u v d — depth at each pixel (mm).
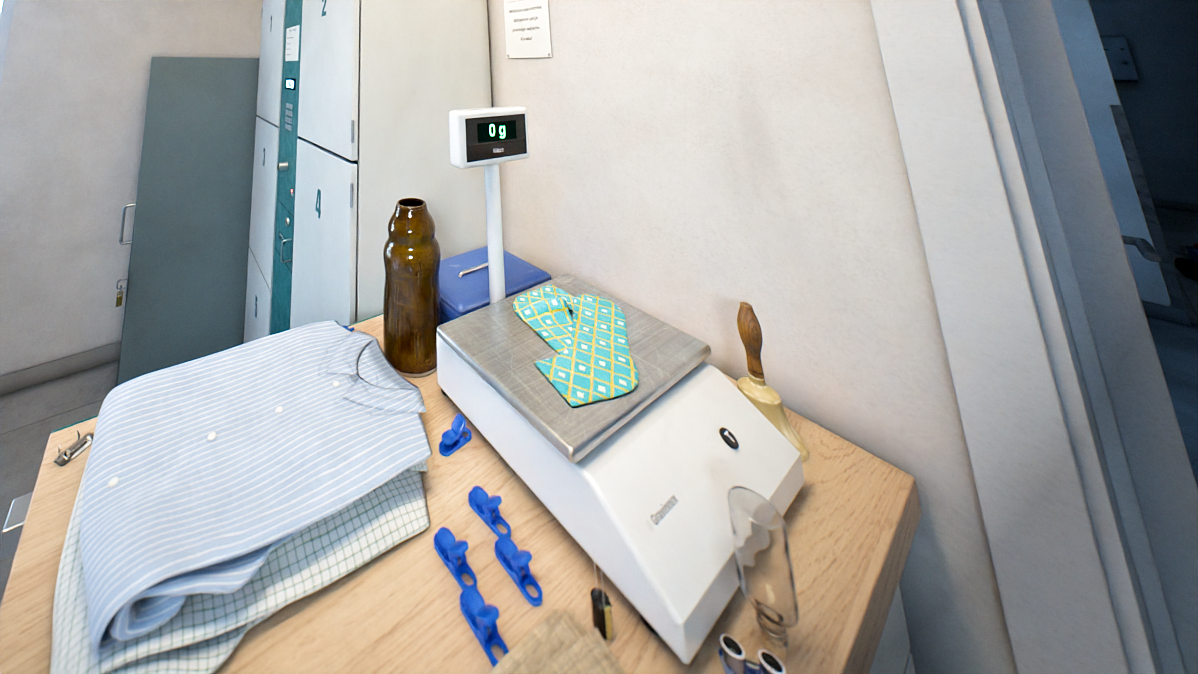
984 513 437
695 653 324
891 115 523
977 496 447
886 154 524
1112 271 470
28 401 1648
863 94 545
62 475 476
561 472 418
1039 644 405
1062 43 509
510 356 532
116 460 439
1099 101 2411
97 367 1835
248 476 426
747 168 643
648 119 778
